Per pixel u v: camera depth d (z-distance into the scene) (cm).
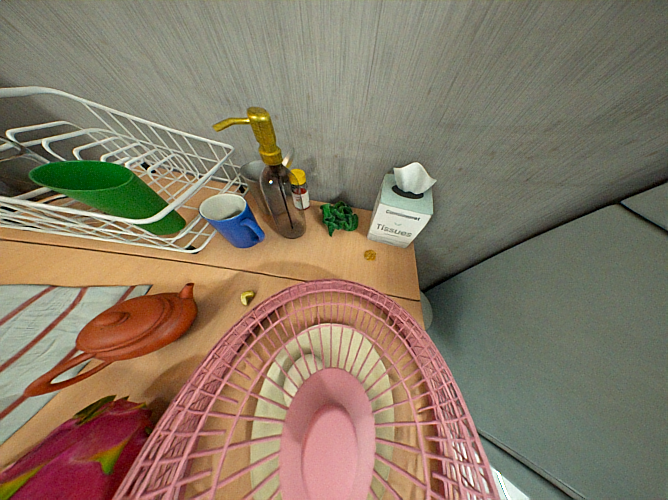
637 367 33.8
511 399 47.4
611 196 40.7
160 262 33.6
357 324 30.6
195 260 34.4
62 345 26.6
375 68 27.0
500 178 38.1
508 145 33.2
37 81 40.1
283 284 33.3
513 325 47.9
